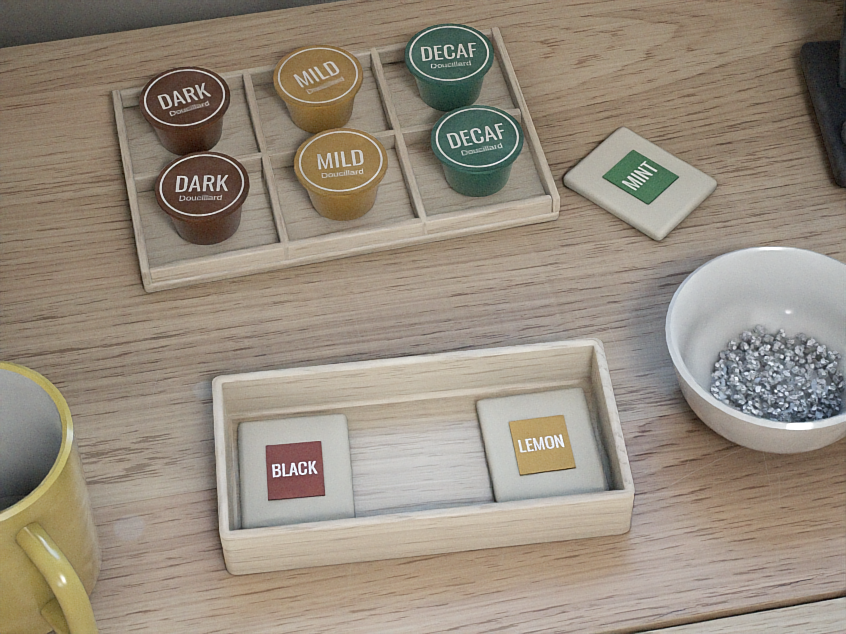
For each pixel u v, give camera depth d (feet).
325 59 3.043
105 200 3.006
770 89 3.129
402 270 2.898
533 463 2.613
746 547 2.567
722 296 2.733
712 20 3.240
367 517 2.496
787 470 2.646
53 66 3.207
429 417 2.699
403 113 3.087
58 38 3.299
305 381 2.667
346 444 2.646
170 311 2.857
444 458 2.653
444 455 2.656
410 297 2.863
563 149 3.053
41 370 2.791
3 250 2.944
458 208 2.950
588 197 2.968
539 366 2.700
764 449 2.587
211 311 2.855
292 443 2.644
